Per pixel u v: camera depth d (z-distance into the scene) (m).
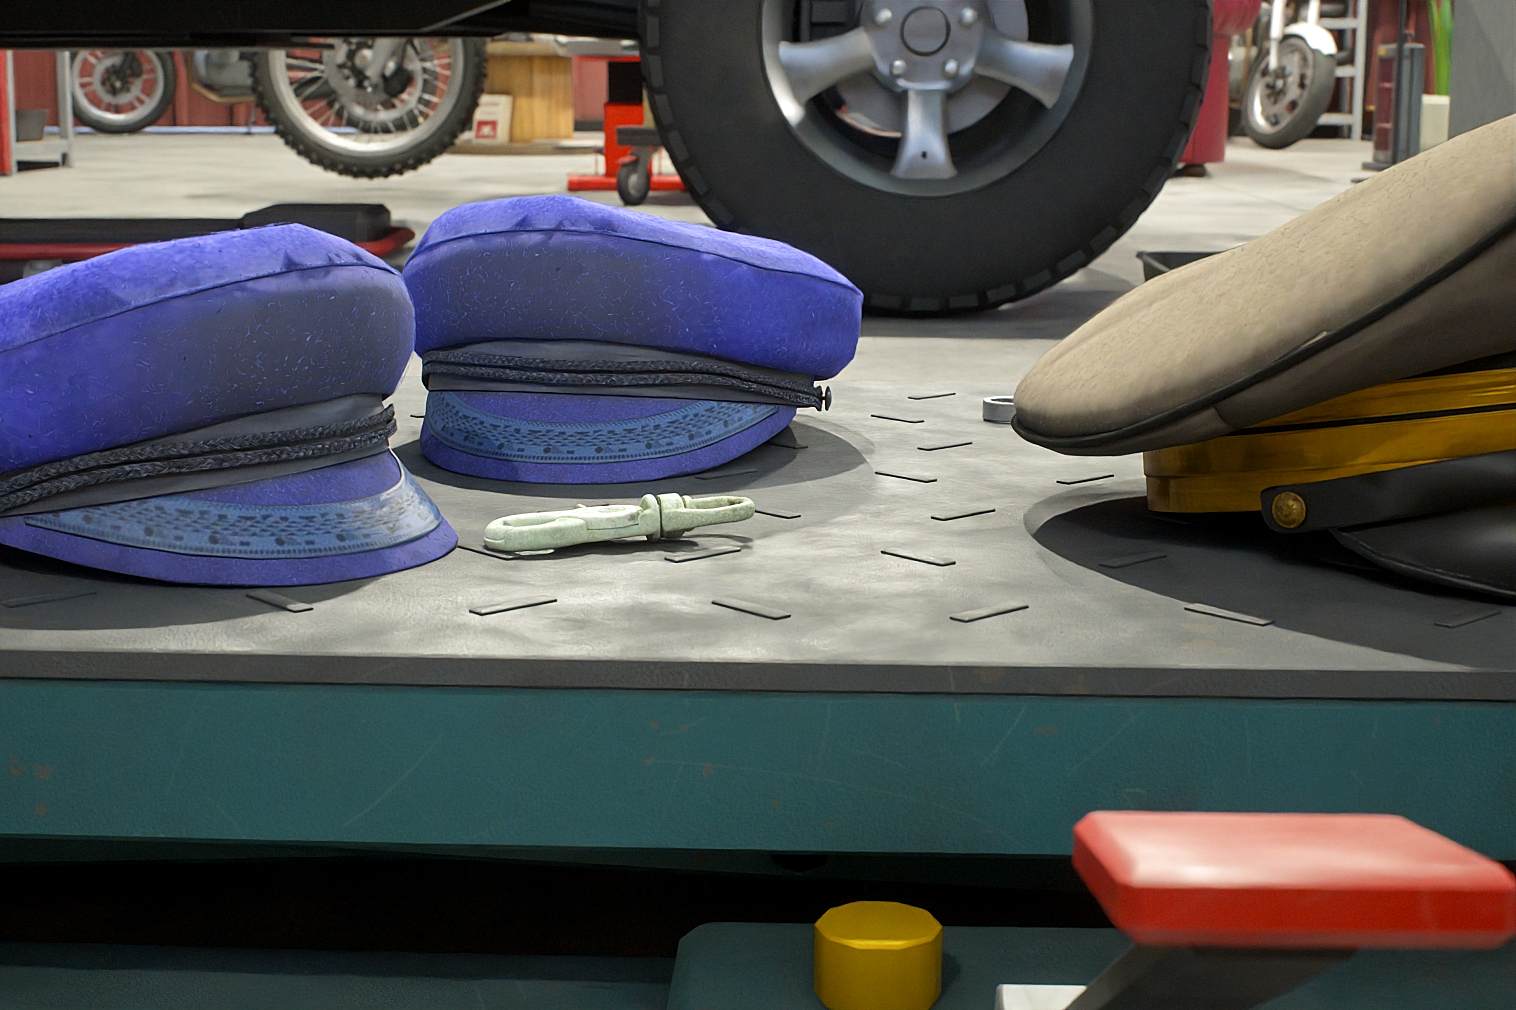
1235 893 0.332
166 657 0.656
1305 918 0.331
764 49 3.122
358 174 6.590
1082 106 3.118
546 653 0.654
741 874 0.767
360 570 0.749
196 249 0.736
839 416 1.107
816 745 0.654
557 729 0.656
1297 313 0.714
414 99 12.208
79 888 0.963
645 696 0.653
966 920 0.841
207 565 0.732
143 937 0.909
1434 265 0.687
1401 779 0.649
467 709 0.655
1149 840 0.362
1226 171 8.240
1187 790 0.652
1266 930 0.331
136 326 0.719
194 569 0.731
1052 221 3.138
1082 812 0.655
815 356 0.994
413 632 0.678
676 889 0.969
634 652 0.656
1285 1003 0.630
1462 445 0.731
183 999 0.726
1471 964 0.658
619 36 4.188
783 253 0.976
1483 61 2.886
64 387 0.716
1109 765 0.652
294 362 0.746
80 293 0.721
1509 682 0.643
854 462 0.977
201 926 0.922
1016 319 3.218
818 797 0.657
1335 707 0.646
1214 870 0.334
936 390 1.199
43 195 6.306
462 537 0.816
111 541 0.733
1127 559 0.780
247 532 0.739
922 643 0.668
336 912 0.939
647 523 0.798
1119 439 0.767
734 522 0.846
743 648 0.661
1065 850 0.657
